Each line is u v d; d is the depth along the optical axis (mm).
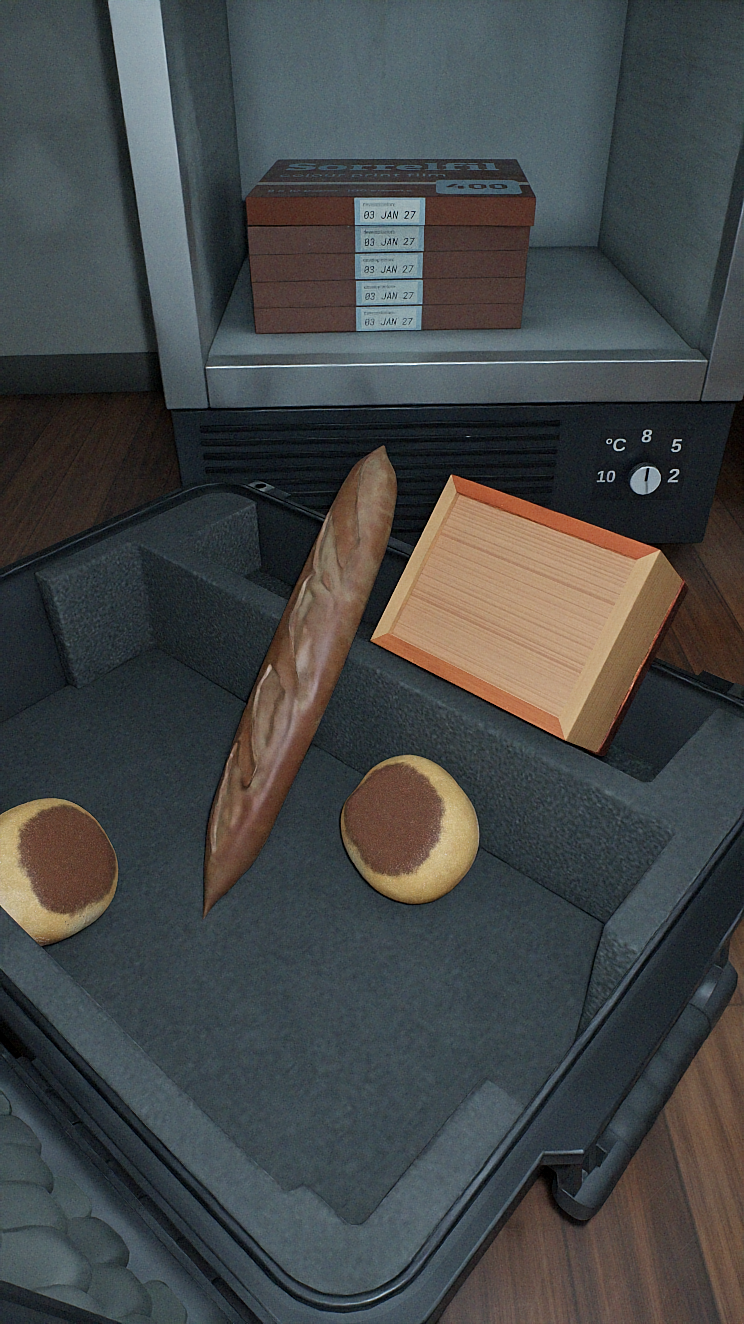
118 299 1297
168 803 646
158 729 709
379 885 551
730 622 877
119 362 1352
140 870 597
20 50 1106
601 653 515
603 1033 384
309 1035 503
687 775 510
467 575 573
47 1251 208
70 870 530
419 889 537
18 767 676
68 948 549
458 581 576
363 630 740
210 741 697
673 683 574
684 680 568
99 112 1151
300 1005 518
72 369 1357
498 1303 427
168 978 533
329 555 599
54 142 1170
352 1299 301
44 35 1097
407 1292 307
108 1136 348
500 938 553
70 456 1195
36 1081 357
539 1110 355
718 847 459
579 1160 345
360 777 665
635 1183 470
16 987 398
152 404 1337
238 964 540
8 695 718
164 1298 272
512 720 550
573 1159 344
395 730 609
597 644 517
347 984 528
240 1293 305
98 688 750
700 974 403
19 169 1189
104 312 1307
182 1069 488
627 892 529
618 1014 391
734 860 454
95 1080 364
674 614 574
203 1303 279
